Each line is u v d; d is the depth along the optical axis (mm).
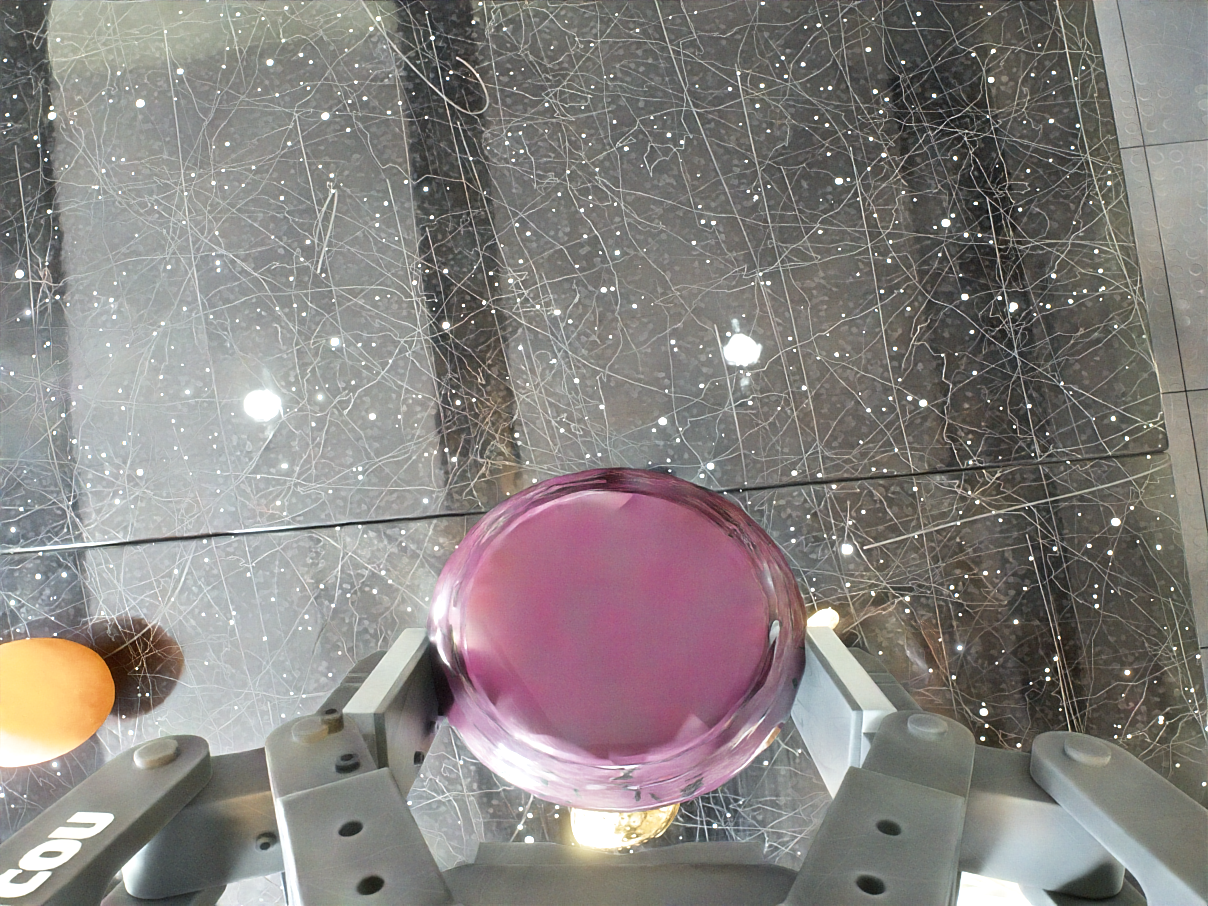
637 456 294
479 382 300
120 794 82
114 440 310
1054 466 283
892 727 96
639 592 126
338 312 306
